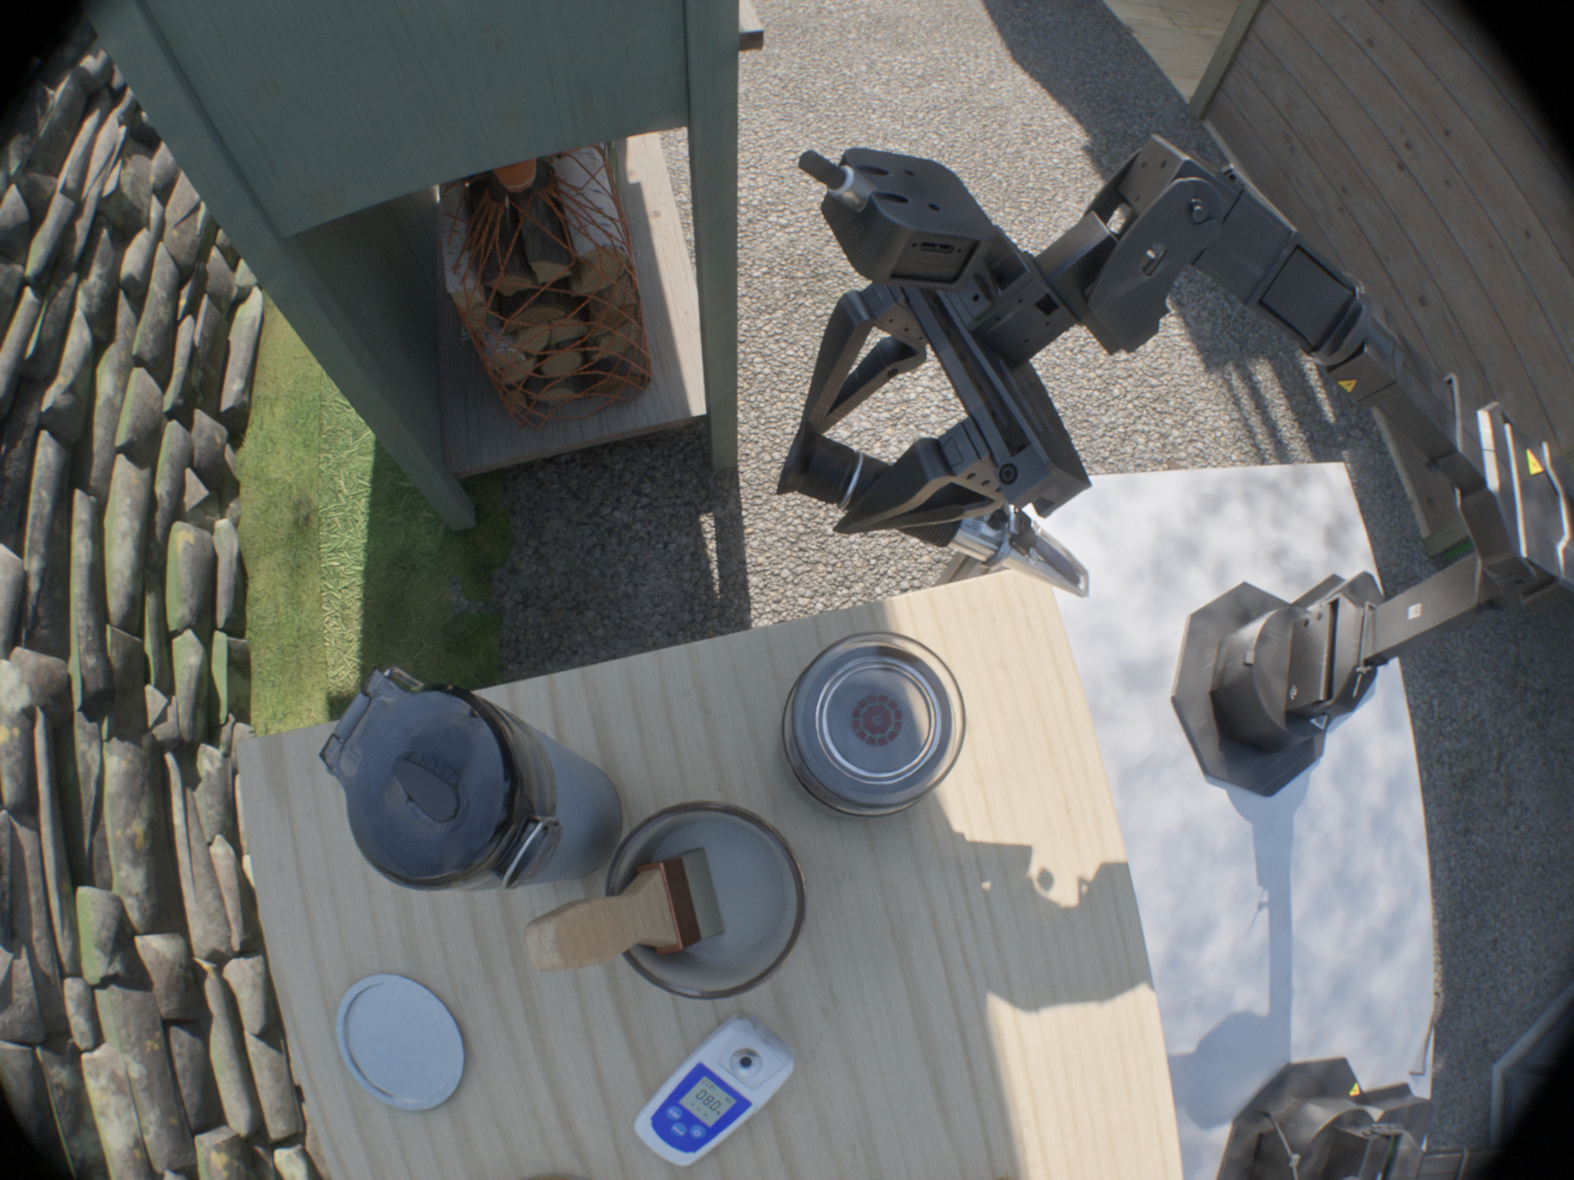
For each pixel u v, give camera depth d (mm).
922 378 1496
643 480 1417
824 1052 473
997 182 1666
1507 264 987
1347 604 571
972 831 517
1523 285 963
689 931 423
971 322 297
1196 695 711
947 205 245
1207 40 1972
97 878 798
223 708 1183
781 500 1414
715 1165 446
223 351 1375
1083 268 287
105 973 718
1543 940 1175
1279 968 642
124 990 744
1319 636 605
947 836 516
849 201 234
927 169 255
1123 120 1779
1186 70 1891
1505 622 1412
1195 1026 627
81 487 936
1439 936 1197
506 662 1317
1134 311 282
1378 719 717
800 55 1782
